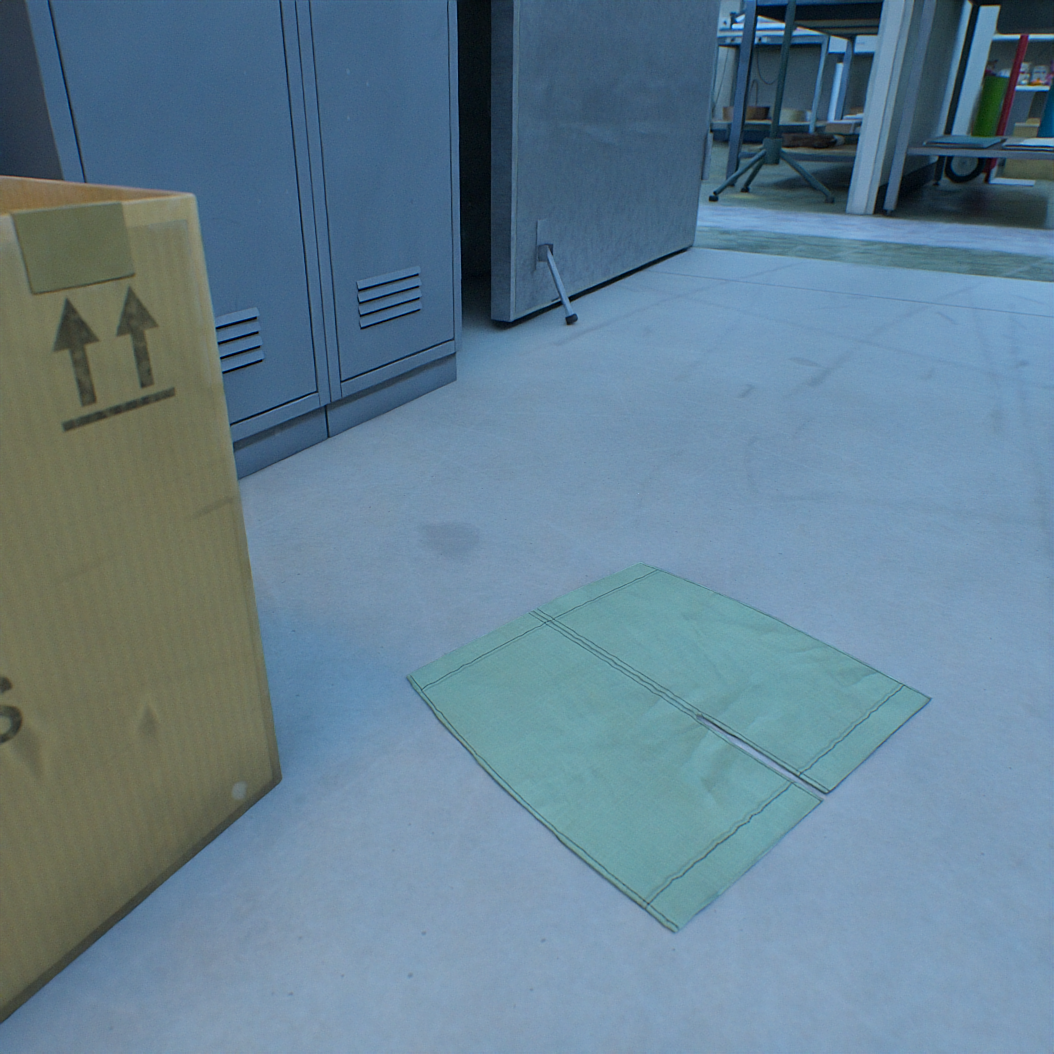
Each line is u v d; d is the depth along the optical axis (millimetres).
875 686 645
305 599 751
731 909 470
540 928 458
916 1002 423
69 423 362
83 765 411
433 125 1112
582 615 728
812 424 1166
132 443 391
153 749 448
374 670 660
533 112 1486
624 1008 418
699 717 615
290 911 465
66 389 357
